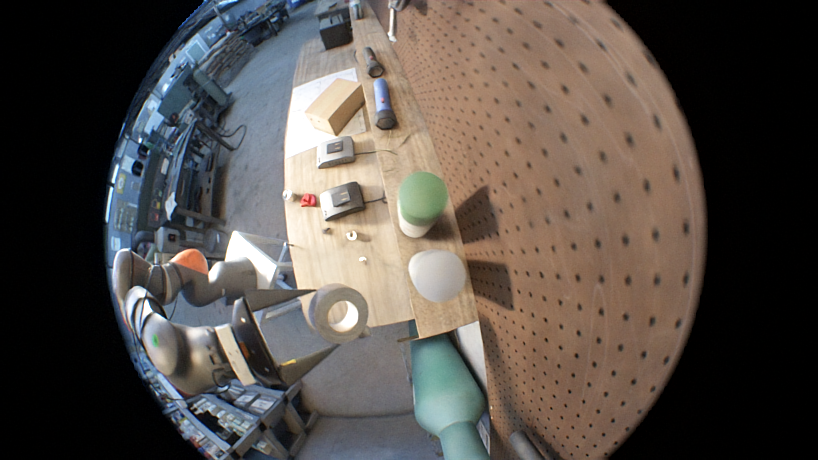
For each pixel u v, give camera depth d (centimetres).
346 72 81.8
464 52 15.8
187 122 89.3
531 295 17.6
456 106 24.4
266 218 163.6
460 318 40.3
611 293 6.8
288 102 184.0
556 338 12.9
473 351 54.1
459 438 25.3
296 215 70.9
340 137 69.6
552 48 5.7
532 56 7.9
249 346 19.2
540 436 10.3
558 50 5.3
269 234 161.6
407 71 43.0
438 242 42.5
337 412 136.7
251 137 177.5
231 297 64.7
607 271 7.4
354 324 30.9
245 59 203.7
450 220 43.1
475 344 50.9
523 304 19.4
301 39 213.1
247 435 38.1
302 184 72.6
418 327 40.0
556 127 9.5
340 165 73.7
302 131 76.1
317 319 26.4
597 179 7.4
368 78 49.1
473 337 52.2
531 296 17.6
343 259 68.9
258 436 46.1
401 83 48.7
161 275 20.6
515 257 20.2
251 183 168.8
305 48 88.6
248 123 181.3
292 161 74.1
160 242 68.2
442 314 40.4
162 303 18.5
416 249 42.2
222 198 166.6
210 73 134.4
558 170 10.9
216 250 140.8
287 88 188.4
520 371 19.8
